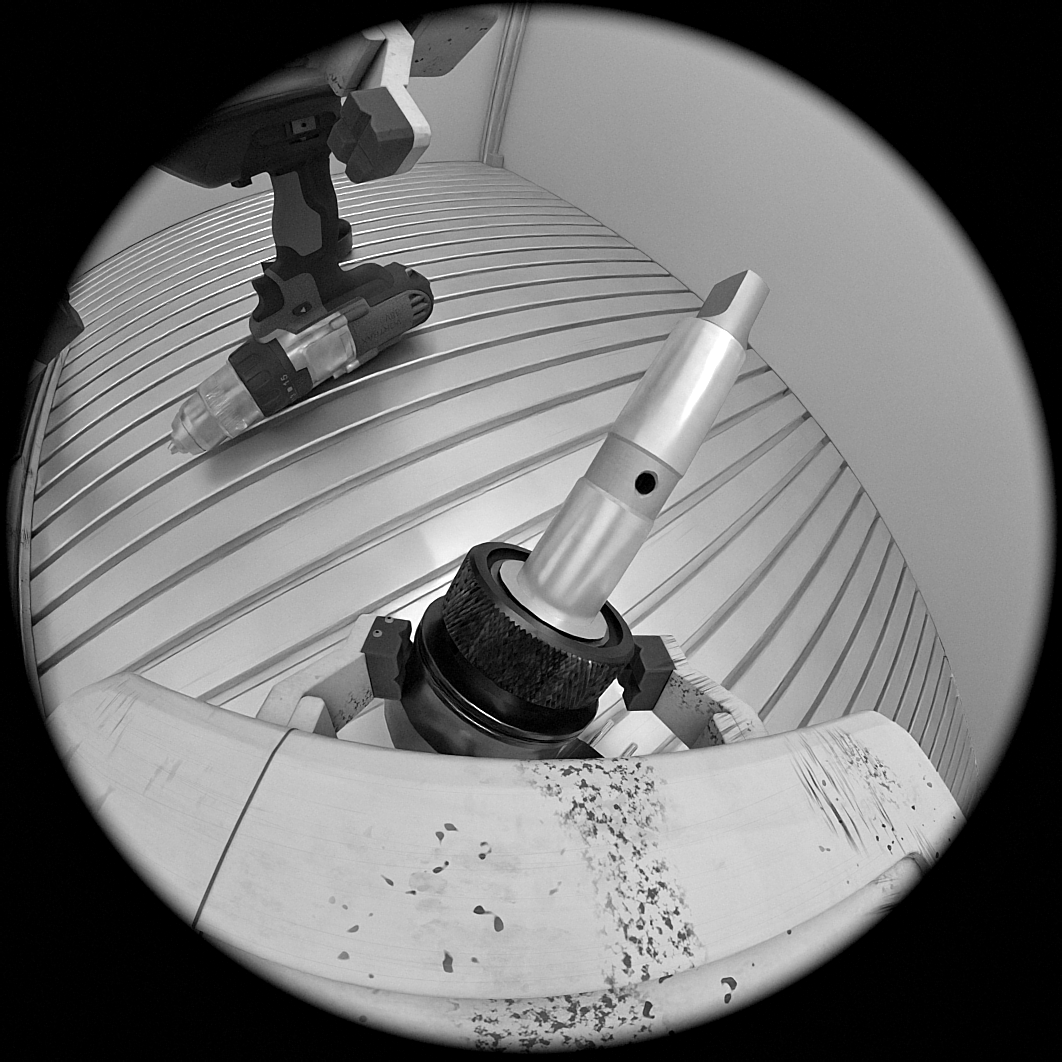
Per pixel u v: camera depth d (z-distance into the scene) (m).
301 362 0.193
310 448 0.219
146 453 0.187
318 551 0.190
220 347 0.232
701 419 0.076
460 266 0.333
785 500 0.294
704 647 0.218
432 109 0.402
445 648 0.088
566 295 0.345
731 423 0.336
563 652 0.073
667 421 0.075
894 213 0.167
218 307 0.250
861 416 0.317
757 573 0.267
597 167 0.413
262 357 0.174
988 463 0.194
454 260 0.336
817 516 0.299
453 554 0.208
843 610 0.261
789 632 0.238
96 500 0.156
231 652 0.155
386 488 0.215
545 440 0.256
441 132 0.458
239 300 0.261
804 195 0.233
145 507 0.168
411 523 0.223
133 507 0.165
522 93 0.394
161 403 0.198
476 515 0.221
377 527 0.205
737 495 0.279
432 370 0.261
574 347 0.307
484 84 0.387
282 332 0.178
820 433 0.365
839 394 0.331
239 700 0.147
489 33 0.280
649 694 0.094
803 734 0.059
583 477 0.089
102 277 0.239
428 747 0.081
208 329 0.236
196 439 0.166
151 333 0.221
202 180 0.075
